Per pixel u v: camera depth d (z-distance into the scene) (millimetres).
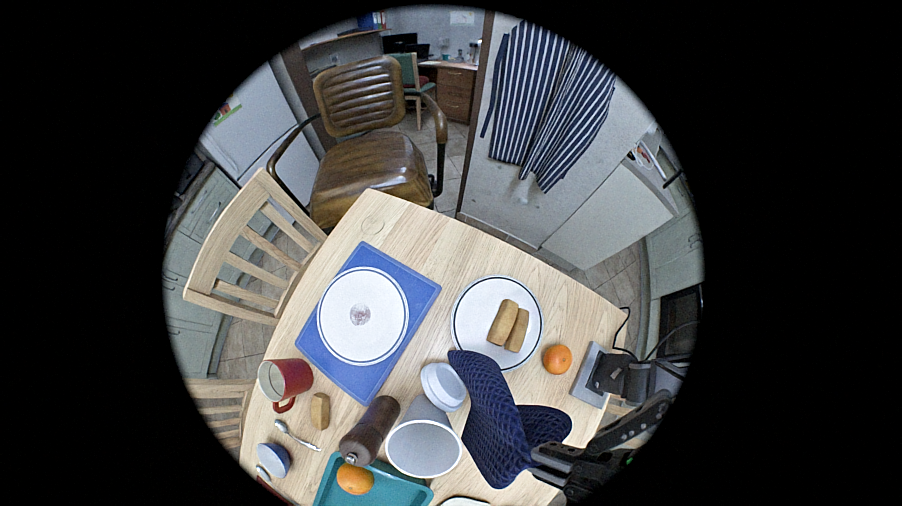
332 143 1150
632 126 245
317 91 578
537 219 923
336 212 740
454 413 287
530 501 187
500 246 396
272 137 709
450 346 330
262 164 758
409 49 1139
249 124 505
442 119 537
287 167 959
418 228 410
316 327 331
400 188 729
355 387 296
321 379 302
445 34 992
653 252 1002
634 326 1006
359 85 629
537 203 827
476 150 733
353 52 1009
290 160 949
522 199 860
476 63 1219
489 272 376
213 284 269
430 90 1439
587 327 333
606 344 316
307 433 255
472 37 953
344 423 273
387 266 374
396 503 199
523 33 187
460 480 230
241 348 955
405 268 373
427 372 261
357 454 133
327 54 819
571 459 60
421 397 271
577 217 761
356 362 299
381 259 379
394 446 166
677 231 689
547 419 131
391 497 206
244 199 284
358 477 187
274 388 236
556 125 431
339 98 661
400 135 809
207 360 722
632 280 1146
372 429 175
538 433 119
